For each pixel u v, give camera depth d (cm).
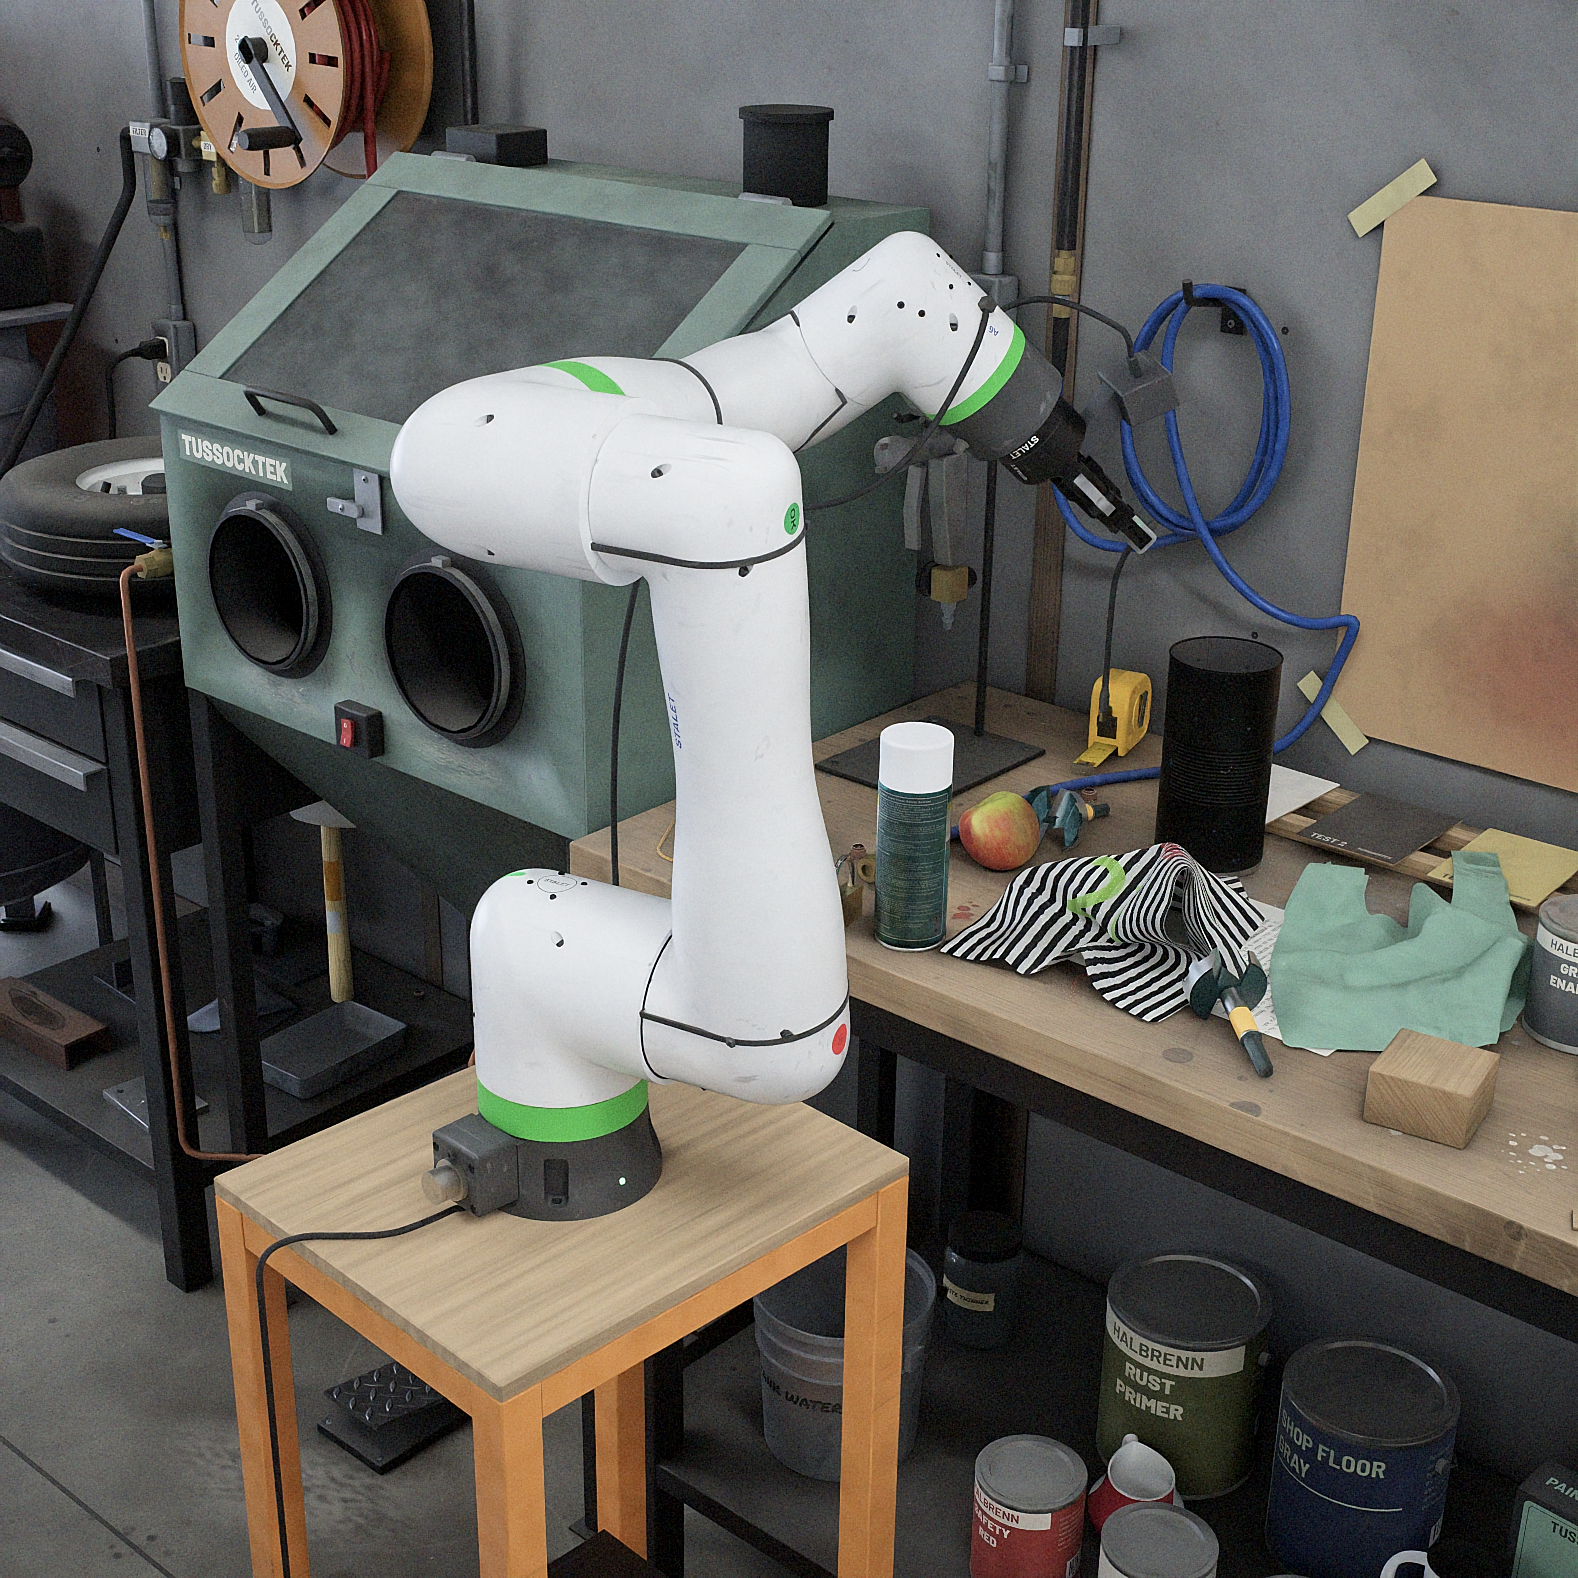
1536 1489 205.6
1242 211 213.8
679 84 256.6
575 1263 167.1
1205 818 200.3
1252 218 213.3
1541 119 192.5
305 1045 318.7
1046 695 245.8
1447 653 211.5
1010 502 242.0
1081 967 185.9
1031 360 181.7
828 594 235.6
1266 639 225.4
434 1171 169.2
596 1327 159.9
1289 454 217.8
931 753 181.2
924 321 175.8
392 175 256.9
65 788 275.3
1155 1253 235.6
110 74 329.7
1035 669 245.8
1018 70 225.4
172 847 276.9
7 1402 271.6
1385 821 210.2
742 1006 156.3
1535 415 199.3
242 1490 257.6
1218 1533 224.2
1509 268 197.1
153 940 273.4
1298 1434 213.3
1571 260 193.3
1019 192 230.0
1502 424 201.6
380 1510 254.8
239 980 271.1
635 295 262.2
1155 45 215.0
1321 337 212.0
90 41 330.7
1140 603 234.4
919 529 214.4
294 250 312.4
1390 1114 162.1
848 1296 186.2
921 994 183.2
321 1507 255.1
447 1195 169.0
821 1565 219.2
